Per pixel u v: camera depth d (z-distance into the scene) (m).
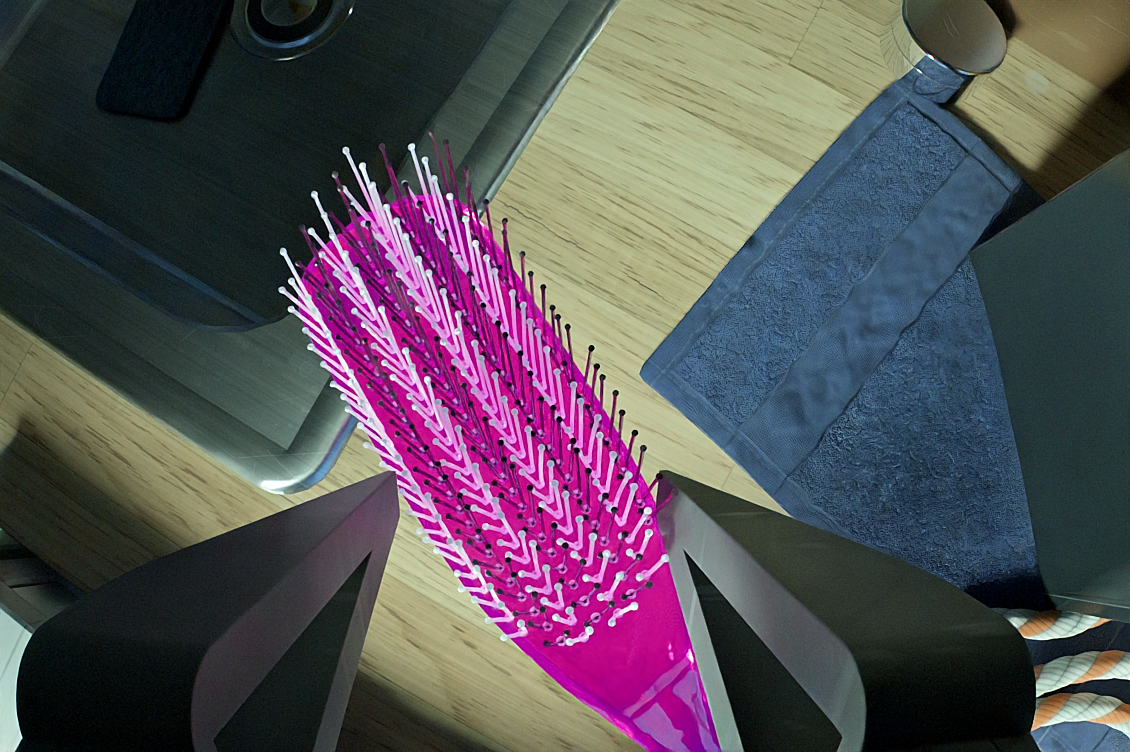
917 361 0.287
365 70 0.488
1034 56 0.307
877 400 0.286
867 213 0.294
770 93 0.304
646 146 0.302
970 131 0.298
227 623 0.077
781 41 0.307
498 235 0.298
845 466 0.283
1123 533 0.223
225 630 0.075
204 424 0.287
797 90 0.304
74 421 0.291
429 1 0.493
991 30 0.281
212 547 0.097
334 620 0.118
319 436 0.286
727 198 0.299
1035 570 0.277
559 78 0.302
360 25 0.492
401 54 0.489
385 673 0.280
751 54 0.306
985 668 0.071
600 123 0.303
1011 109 0.303
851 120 0.303
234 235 0.476
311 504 0.119
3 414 0.292
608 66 0.306
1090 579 0.244
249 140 0.483
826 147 0.301
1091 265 0.220
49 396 0.293
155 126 0.486
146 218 0.478
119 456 0.290
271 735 0.102
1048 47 0.297
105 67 0.492
